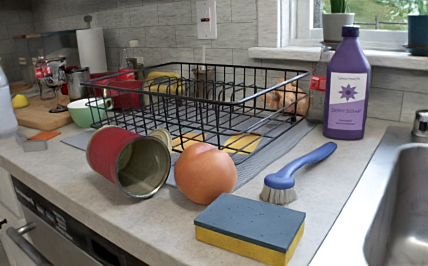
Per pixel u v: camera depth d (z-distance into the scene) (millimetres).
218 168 412
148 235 384
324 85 701
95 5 1286
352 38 578
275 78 897
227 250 353
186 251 354
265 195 431
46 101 1013
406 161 601
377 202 420
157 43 1133
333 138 645
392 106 727
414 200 626
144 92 563
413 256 601
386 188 459
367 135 657
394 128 682
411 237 641
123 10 1191
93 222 446
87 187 503
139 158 540
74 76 899
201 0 967
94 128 715
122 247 414
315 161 516
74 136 729
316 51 769
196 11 985
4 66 1480
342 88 605
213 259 340
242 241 336
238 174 519
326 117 643
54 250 650
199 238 369
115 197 472
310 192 459
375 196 432
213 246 361
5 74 1487
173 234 385
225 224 352
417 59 634
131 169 539
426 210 618
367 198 429
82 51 1158
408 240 639
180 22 1042
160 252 359
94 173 550
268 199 449
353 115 615
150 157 516
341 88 605
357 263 315
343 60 590
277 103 824
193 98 499
